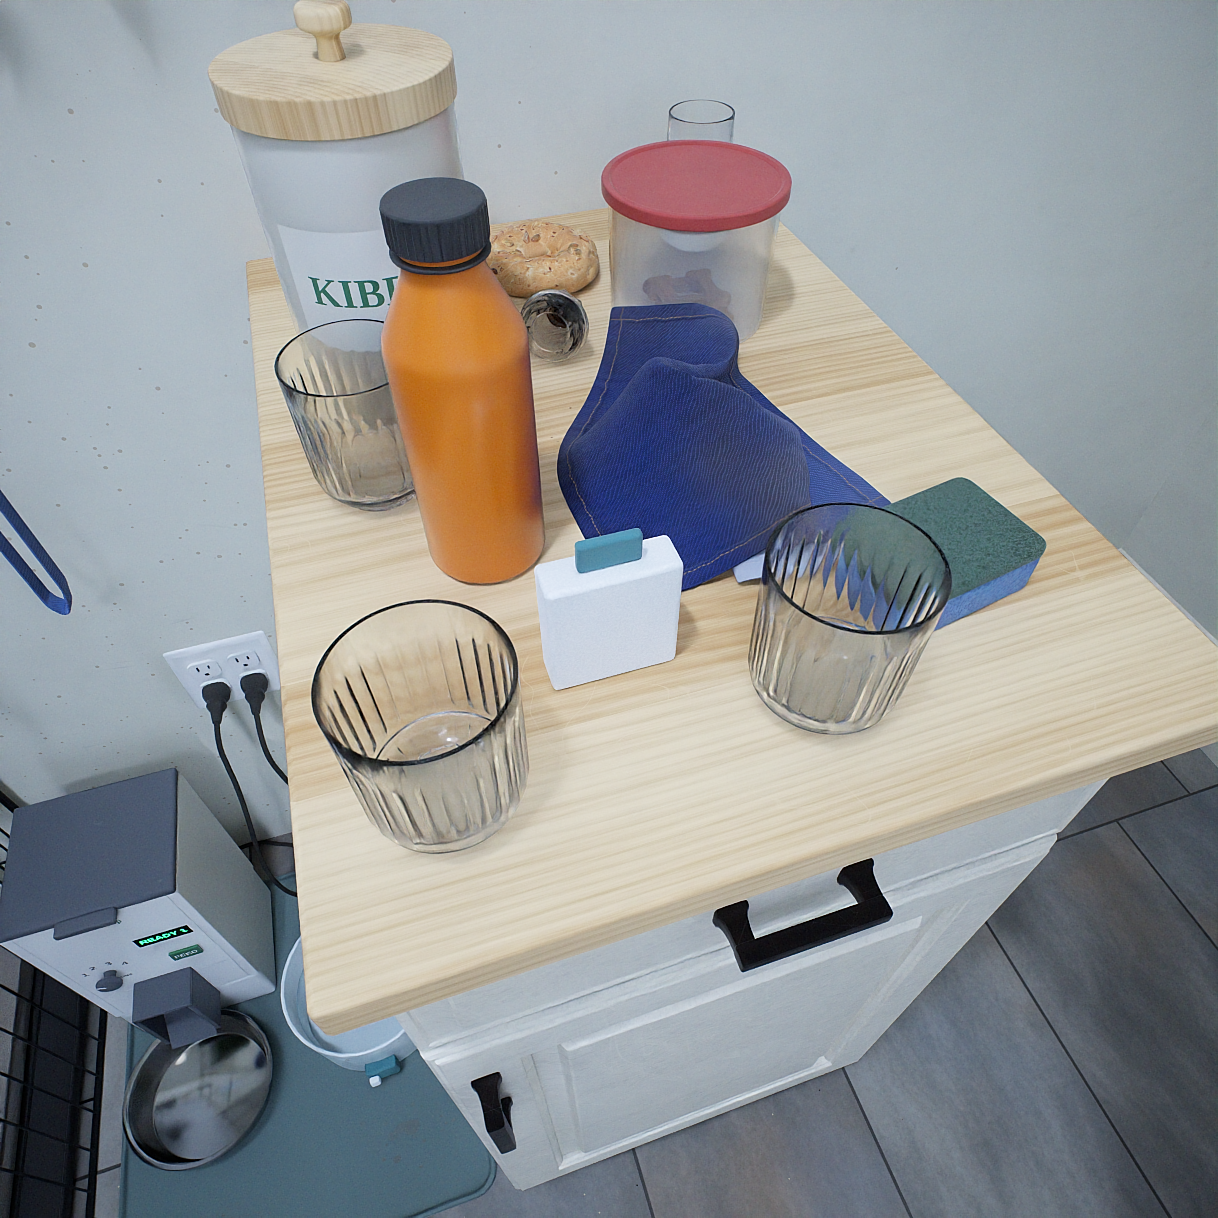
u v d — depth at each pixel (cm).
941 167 84.0
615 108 70.2
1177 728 39.1
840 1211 101.9
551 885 34.2
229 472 83.9
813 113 75.9
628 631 38.7
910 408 55.5
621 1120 82.1
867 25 71.7
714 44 69.0
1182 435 132.2
